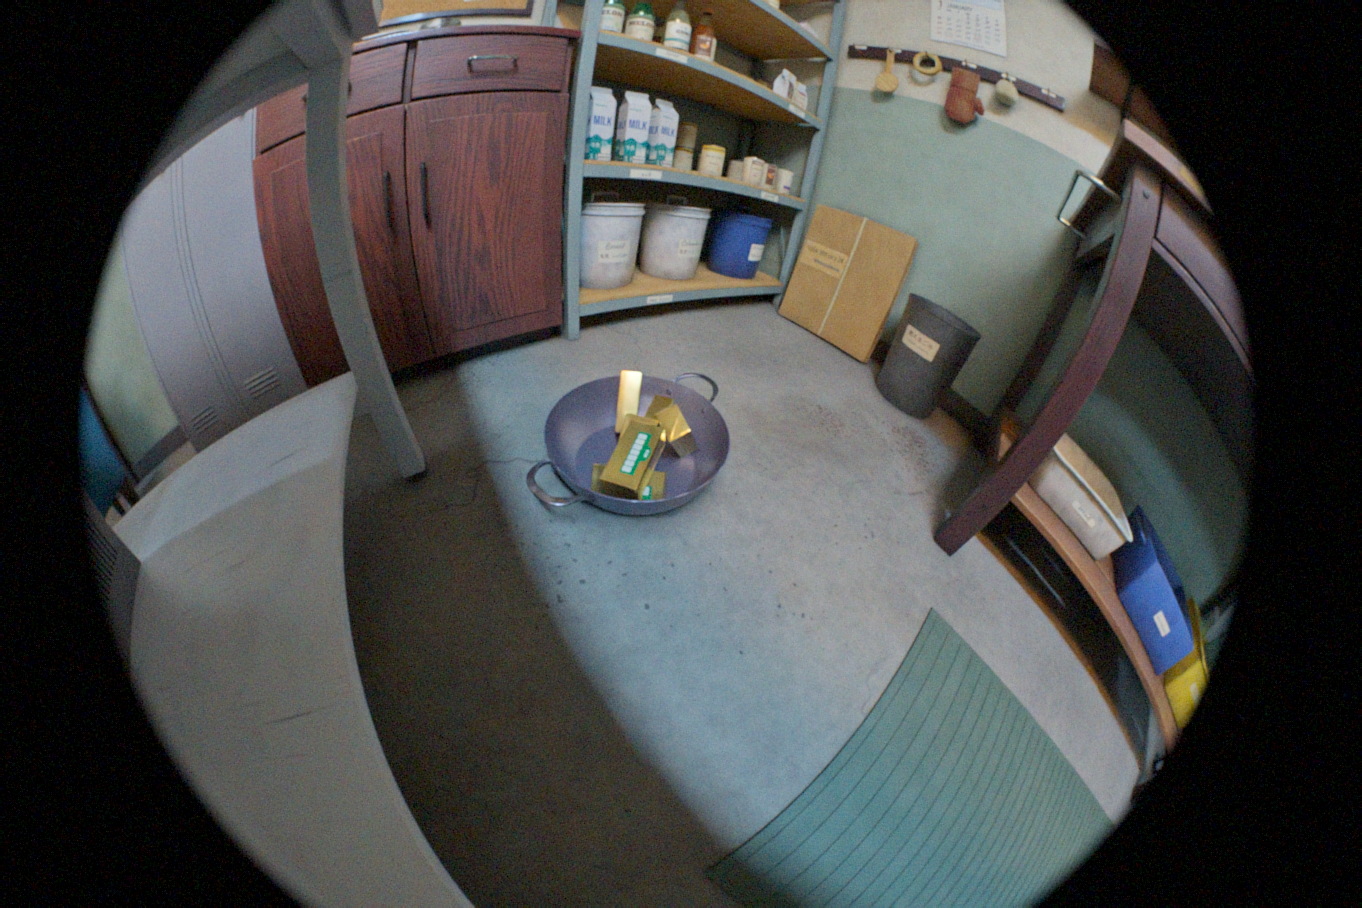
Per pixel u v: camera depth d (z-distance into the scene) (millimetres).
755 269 1300
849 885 112
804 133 972
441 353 719
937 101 487
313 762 60
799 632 421
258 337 370
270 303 361
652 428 516
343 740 87
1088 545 308
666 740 302
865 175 885
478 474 560
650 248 1083
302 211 283
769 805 235
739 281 1262
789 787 252
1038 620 386
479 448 606
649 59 545
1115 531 240
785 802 236
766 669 379
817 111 866
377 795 70
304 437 261
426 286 595
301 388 530
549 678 341
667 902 126
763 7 406
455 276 625
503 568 441
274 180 186
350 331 309
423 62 240
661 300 1058
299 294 378
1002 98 269
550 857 160
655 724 316
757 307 1400
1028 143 318
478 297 694
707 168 882
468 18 316
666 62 562
